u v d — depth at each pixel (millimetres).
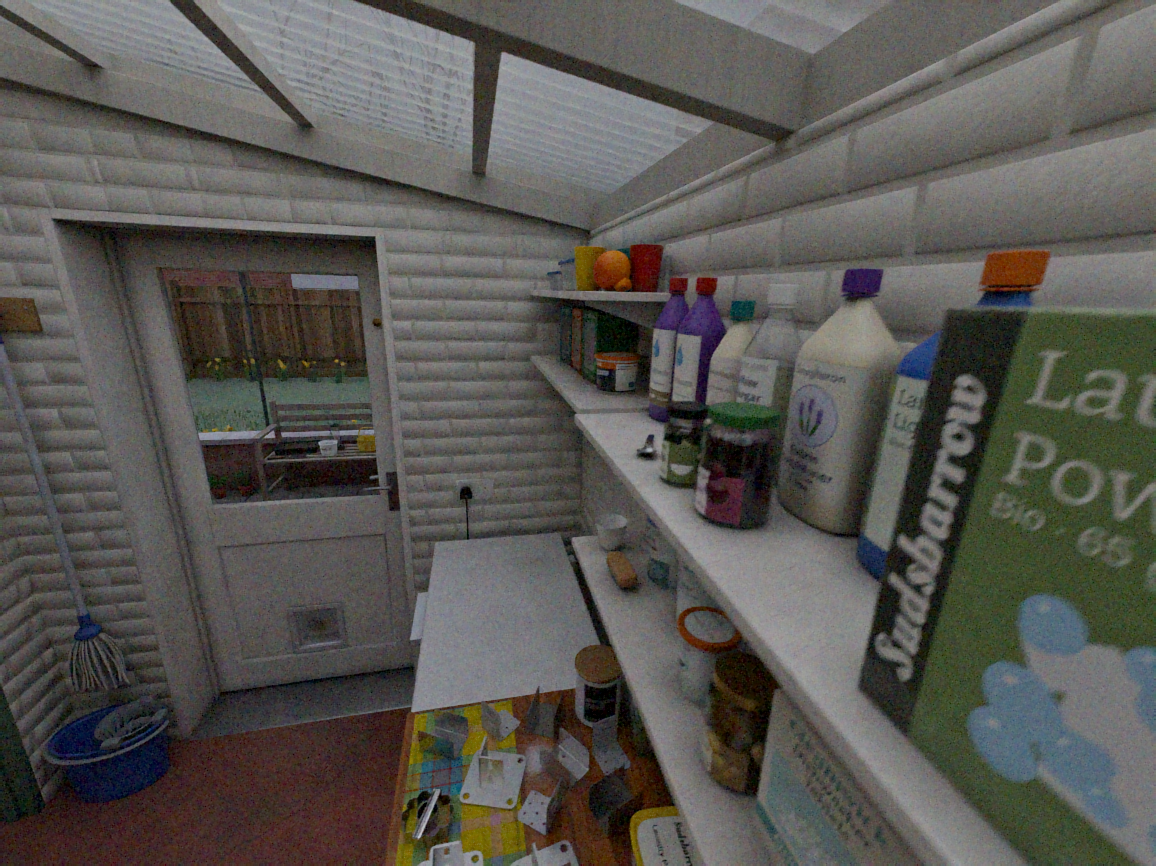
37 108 1428
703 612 678
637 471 685
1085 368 193
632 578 874
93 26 1293
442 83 1157
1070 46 370
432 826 882
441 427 1920
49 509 1663
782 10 693
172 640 1987
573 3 577
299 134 1524
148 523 1867
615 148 1345
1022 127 401
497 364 1892
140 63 1445
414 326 1794
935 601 259
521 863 834
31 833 1745
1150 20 329
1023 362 214
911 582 272
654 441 826
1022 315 214
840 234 592
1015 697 223
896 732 285
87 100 1410
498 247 1773
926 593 264
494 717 1046
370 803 1841
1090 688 196
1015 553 220
